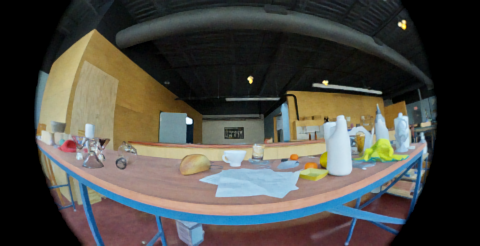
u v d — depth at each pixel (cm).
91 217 22.5
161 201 23.7
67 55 122.1
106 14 140.2
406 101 512.3
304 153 263.3
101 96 174.5
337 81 628.0
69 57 119.5
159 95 418.4
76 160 30.6
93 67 147.0
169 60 466.0
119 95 231.5
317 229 105.5
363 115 509.4
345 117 508.4
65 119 95.5
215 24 203.0
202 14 188.8
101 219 82.7
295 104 510.4
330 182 29.2
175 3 225.1
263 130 1024.0
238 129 1024.7
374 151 38.4
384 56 203.6
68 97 101.8
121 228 86.5
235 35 361.5
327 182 29.7
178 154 264.5
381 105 519.6
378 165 29.1
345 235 76.0
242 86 767.6
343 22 243.5
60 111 98.0
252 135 1017.7
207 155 264.5
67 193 73.7
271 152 264.9
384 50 190.3
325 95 527.4
